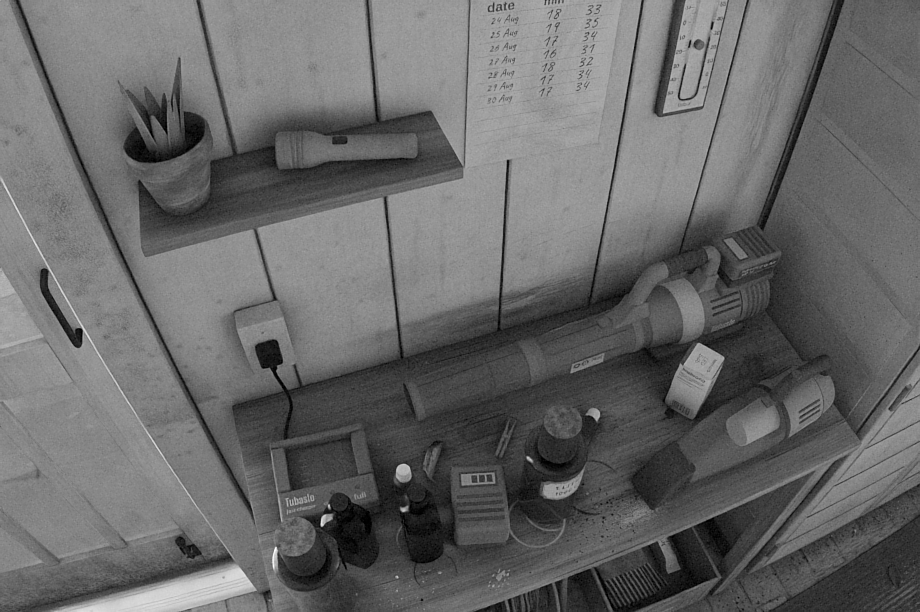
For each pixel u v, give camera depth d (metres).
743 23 1.002
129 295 0.928
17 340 1.068
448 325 1.266
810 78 1.138
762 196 1.327
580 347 1.179
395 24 0.820
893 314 1.078
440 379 1.130
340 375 1.260
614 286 1.362
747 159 1.231
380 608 0.988
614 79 0.997
